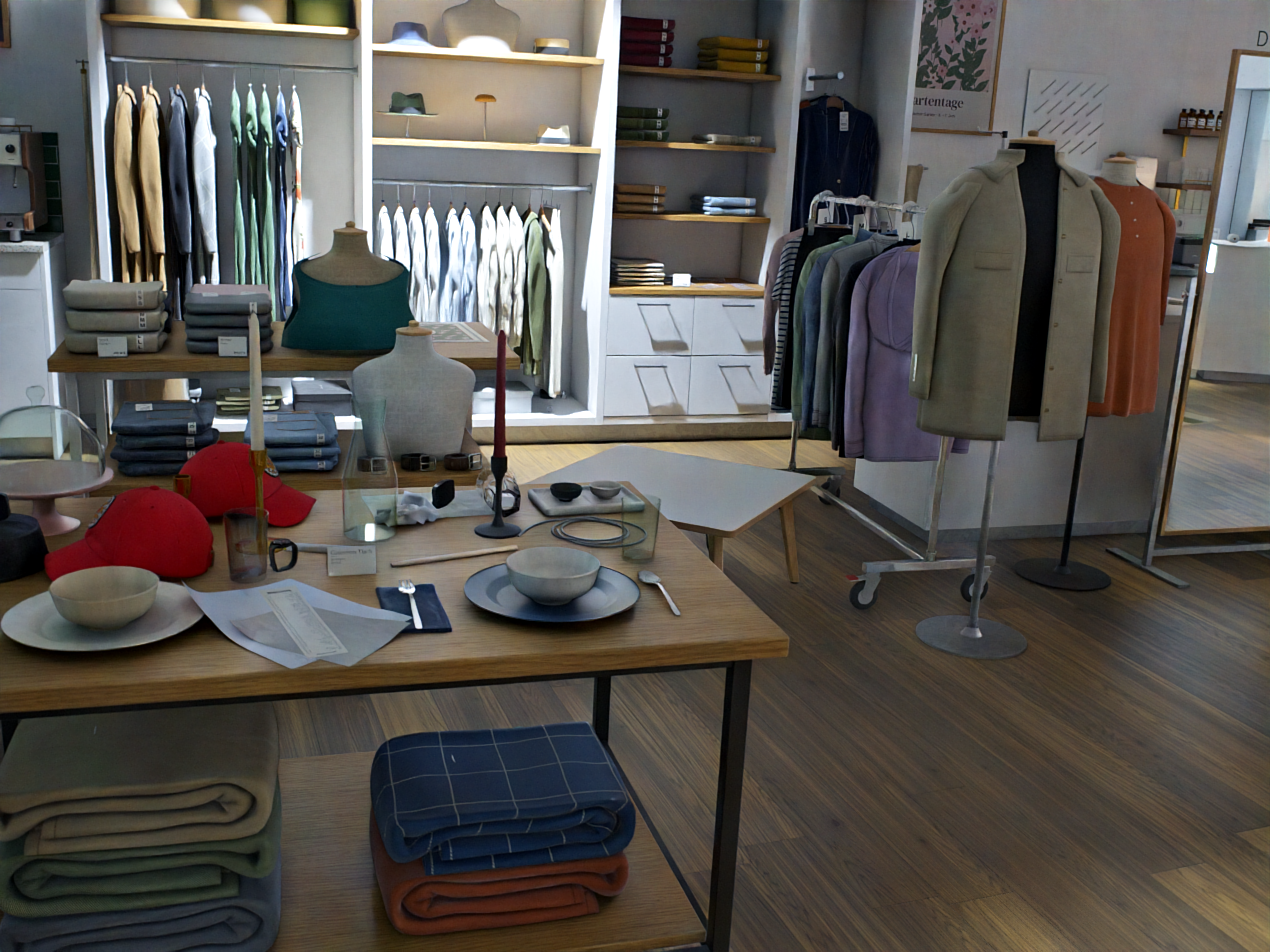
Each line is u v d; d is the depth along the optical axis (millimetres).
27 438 5416
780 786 2952
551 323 6113
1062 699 3498
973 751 3169
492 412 6043
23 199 5328
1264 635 4048
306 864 2157
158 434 3403
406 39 5598
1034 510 4877
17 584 1894
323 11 5485
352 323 3818
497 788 2049
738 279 6601
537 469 5628
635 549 2199
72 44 5531
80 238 5751
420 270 5668
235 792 1839
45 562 1922
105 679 1591
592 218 6040
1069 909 2516
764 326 4819
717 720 3274
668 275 6563
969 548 4802
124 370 3691
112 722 1989
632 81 6244
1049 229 3478
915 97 6678
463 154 6111
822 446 6319
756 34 6340
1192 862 2705
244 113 5787
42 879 1806
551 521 2331
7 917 1826
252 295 4001
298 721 3154
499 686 3412
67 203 5696
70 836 1770
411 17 5878
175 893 1853
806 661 3677
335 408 5824
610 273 6215
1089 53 6917
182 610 1787
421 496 2337
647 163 6375
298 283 3829
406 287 3939
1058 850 2731
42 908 1799
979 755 3150
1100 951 2384
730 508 3831
